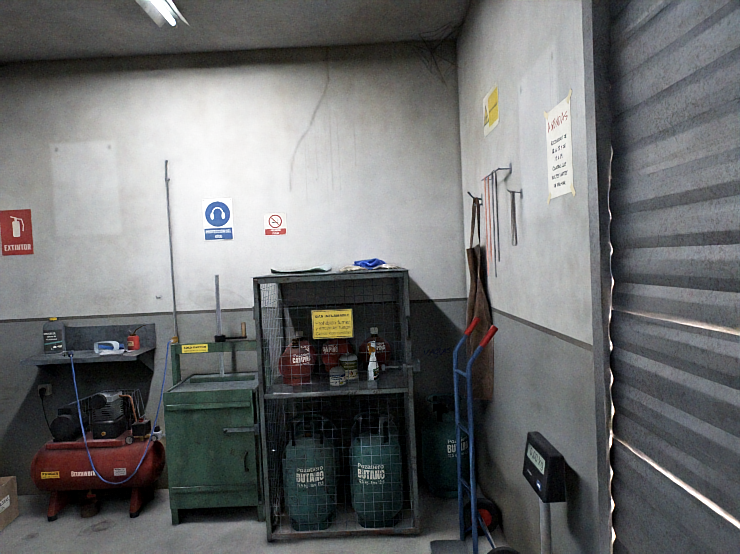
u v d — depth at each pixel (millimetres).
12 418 3383
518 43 2030
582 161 1494
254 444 2874
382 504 2717
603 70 1264
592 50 1216
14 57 3233
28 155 3325
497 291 2543
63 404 3377
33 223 3339
